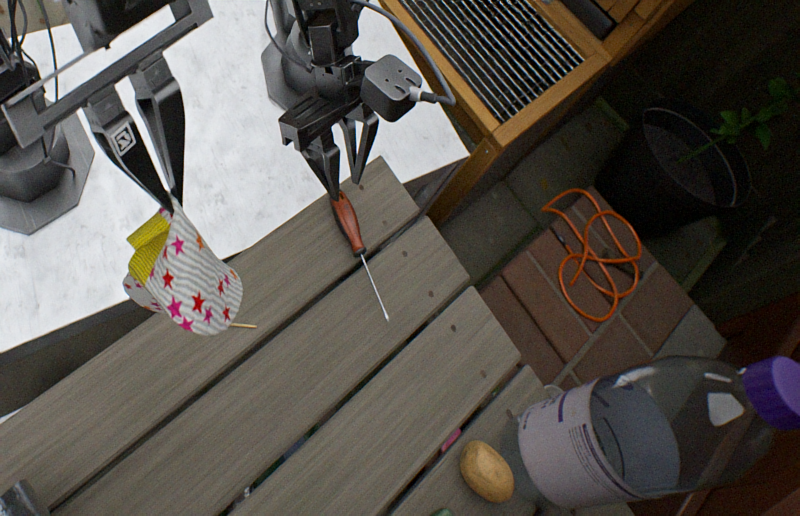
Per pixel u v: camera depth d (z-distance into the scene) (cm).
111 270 78.3
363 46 107.6
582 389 46.5
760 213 153.8
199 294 36.1
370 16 112.3
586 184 167.4
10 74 71.4
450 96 45.2
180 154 35.2
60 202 81.6
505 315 124.8
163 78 34.0
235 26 105.9
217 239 82.8
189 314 35.5
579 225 140.1
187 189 86.5
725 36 150.5
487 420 57.1
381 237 66.4
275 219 85.8
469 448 52.5
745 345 112.9
